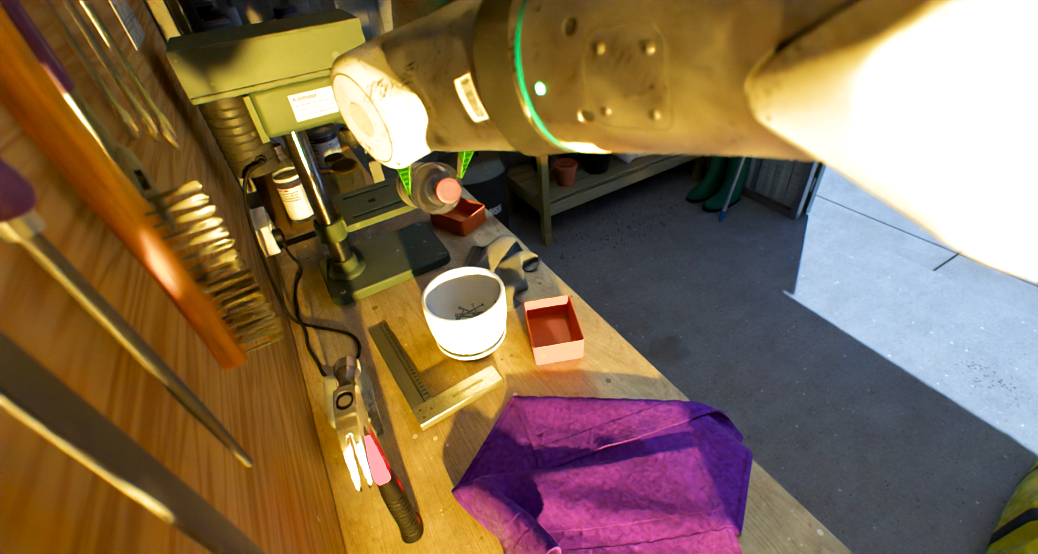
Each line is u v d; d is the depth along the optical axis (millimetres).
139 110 418
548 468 725
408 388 880
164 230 275
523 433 790
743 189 2949
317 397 890
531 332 974
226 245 289
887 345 1955
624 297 2318
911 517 1441
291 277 1200
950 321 2030
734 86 159
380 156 390
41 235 193
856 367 1882
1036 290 2137
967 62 107
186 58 737
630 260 2544
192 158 749
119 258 343
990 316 2034
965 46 106
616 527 654
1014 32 100
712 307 2213
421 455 778
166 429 307
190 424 345
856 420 1703
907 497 1486
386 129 350
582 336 889
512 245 1162
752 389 1841
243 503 381
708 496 677
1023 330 1962
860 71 122
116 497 232
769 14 143
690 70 167
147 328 340
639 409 796
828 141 139
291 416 683
